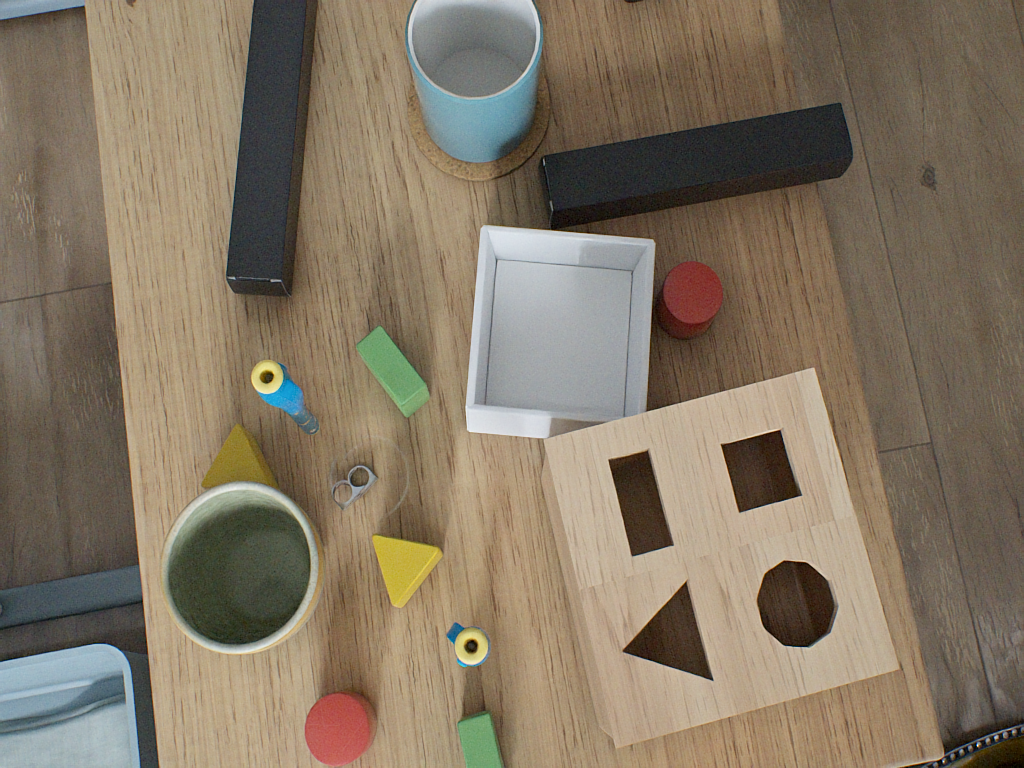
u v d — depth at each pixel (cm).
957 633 114.9
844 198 123.5
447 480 75.5
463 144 76.0
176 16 81.7
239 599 73.2
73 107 125.4
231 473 71.6
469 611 73.9
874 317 121.0
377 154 79.8
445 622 73.8
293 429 76.1
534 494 75.3
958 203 123.4
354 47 81.3
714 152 76.1
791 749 72.3
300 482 75.5
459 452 75.9
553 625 73.8
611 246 72.6
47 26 127.2
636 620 61.7
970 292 121.6
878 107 125.5
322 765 72.1
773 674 61.2
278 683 73.0
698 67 81.1
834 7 127.7
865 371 119.9
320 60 81.1
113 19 81.7
